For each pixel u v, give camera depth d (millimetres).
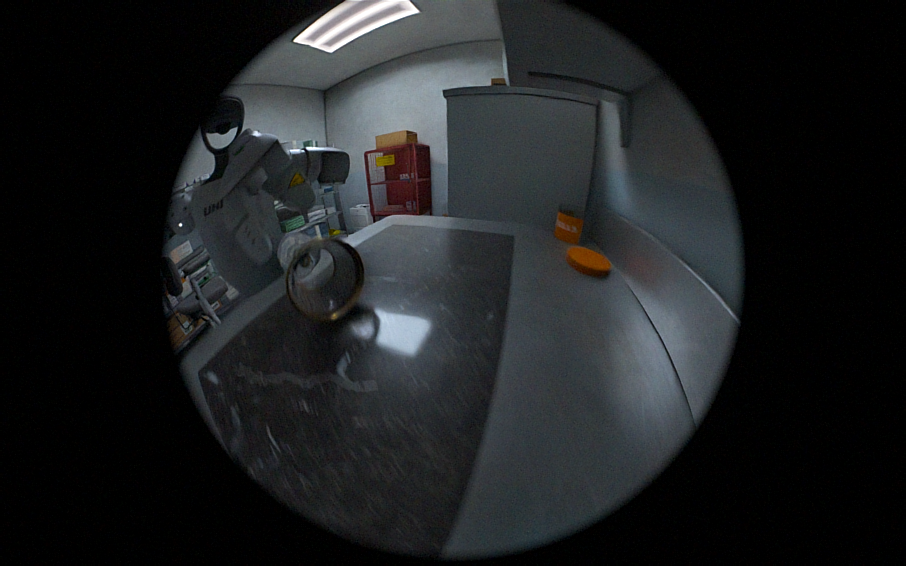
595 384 113
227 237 212
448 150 507
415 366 141
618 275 254
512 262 291
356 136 2157
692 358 76
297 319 176
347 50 1015
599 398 101
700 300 82
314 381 117
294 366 124
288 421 81
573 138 380
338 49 936
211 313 539
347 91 1783
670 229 146
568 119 356
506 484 63
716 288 69
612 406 92
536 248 341
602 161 343
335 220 2984
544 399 111
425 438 91
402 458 78
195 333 676
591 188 427
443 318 190
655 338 135
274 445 60
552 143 408
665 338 123
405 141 1754
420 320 187
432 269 274
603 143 322
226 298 1268
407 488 61
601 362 129
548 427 92
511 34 119
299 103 1544
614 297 206
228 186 88
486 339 166
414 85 1619
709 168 62
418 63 1438
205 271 512
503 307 203
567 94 313
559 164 431
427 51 1323
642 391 93
